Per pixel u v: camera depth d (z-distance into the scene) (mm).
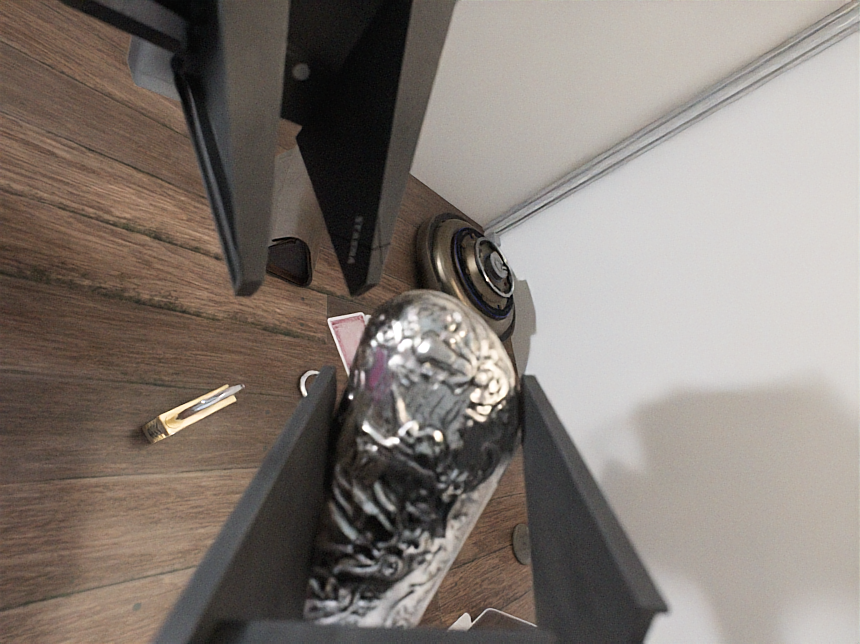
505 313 668
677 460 552
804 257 504
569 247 752
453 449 103
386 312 115
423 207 708
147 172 341
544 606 90
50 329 256
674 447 558
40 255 265
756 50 558
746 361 522
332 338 437
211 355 329
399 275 578
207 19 100
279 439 84
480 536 514
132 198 324
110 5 97
